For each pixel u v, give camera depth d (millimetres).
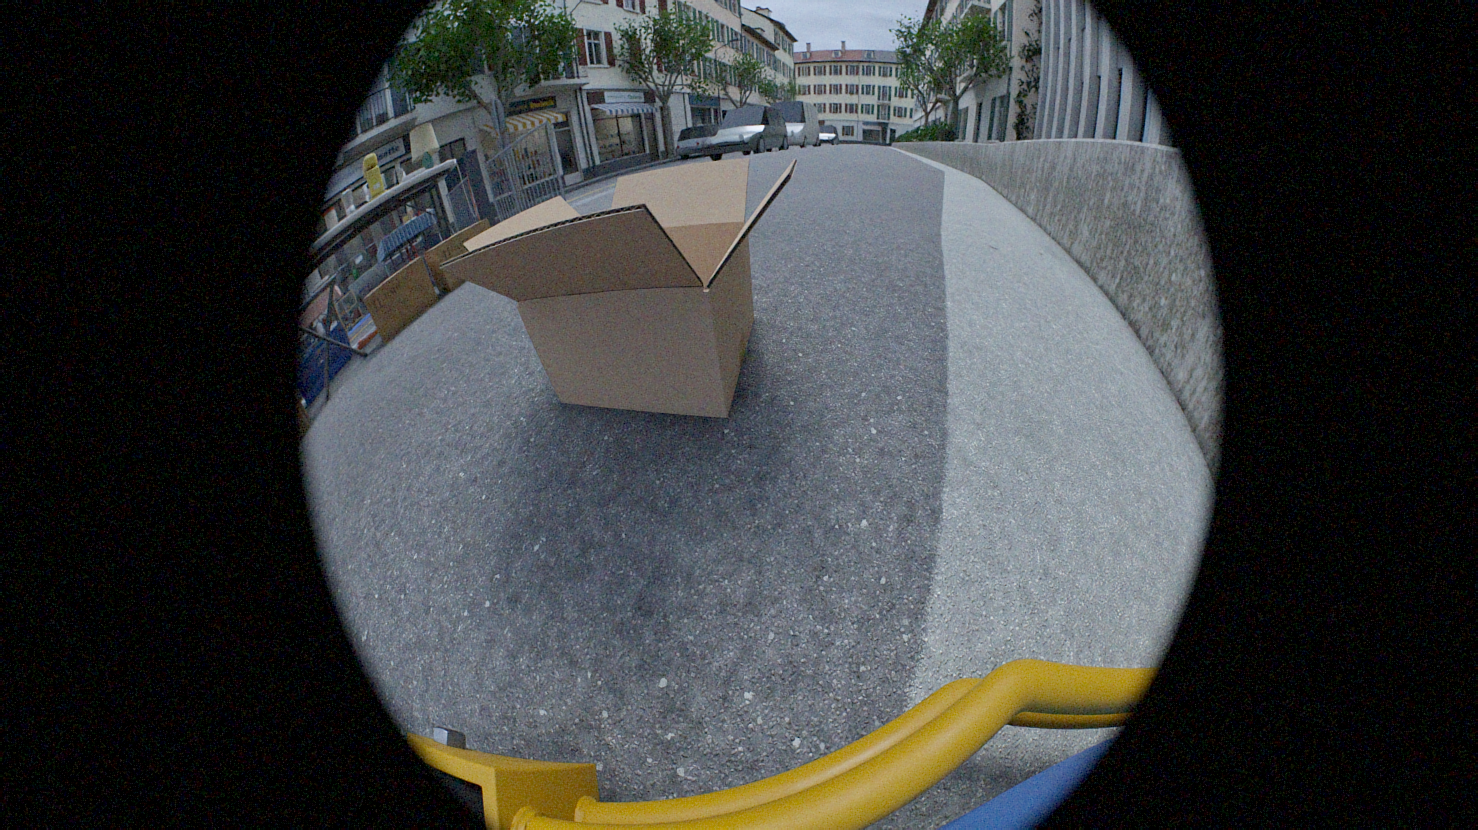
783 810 68
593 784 105
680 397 394
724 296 363
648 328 336
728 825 64
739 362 471
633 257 237
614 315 331
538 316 347
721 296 349
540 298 330
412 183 1032
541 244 204
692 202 501
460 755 54
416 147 1039
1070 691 67
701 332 329
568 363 390
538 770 76
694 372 365
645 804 94
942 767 68
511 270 245
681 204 504
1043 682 76
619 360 372
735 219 485
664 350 351
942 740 76
